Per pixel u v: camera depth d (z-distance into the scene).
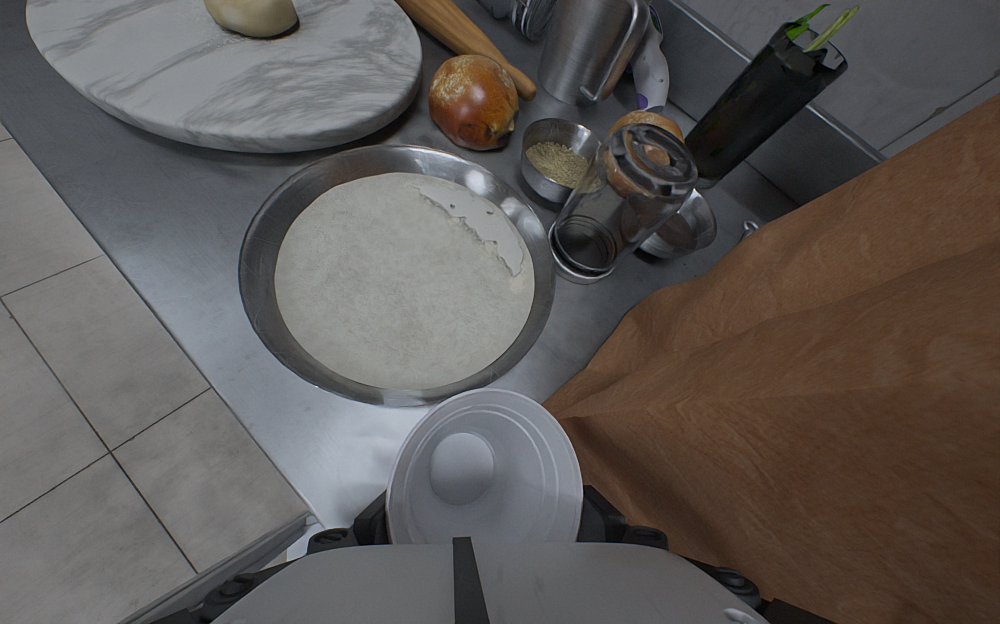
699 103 0.464
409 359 0.225
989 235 0.082
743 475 0.087
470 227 0.276
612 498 0.186
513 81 0.364
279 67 0.272
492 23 0.450
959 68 0.325
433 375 0.221
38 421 0.803
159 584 0.744
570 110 0.413
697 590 0.056
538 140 0.338
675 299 0.223
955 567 0.055
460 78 0.297
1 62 0.250
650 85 0.418
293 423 0.203
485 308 0.254
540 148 0.336
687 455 0.101
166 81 0.239
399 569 0.061
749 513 0.091
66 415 0.821
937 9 0.314
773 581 0.100
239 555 0.509
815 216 0.147
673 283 0.335
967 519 0.051
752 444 0.079
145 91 0.232
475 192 0.293
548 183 0.293
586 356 0.275
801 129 0.407
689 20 0.417
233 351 0.211
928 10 0.318
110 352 0.895
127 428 0.840
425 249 0.268
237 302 0.223
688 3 0.433
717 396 0.082
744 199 0.431
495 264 0.275
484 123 0.311
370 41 0.315
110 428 0.832
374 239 0.259
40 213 0.990
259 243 0.213
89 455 0.802
